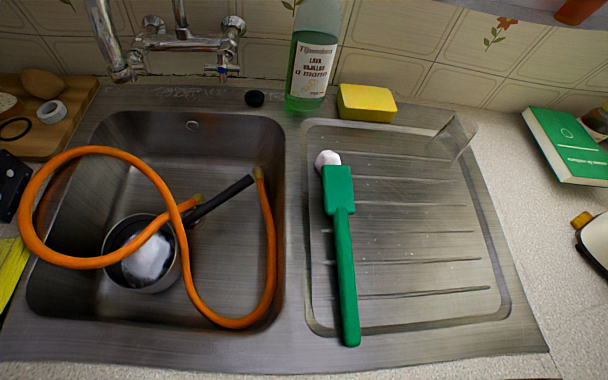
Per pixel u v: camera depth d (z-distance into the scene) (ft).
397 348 1.044
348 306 1.054
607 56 1.565
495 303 1.196
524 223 1.456
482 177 1.598
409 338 1.069
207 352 0.974
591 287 1.274
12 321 0.931
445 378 0.994
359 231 1.341
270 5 1.394
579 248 1.380
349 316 1.036
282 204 1.426
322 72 1.449
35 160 1.319
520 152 1.791
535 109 1.814
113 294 1.476
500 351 1.056
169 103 1.645
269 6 1.399
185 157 1.981
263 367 0.968
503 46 1.524
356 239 1.325
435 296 1.199
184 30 1.284
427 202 1.471
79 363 0.894
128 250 1.202
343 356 1.015
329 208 1.239
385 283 1.219
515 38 1.471
